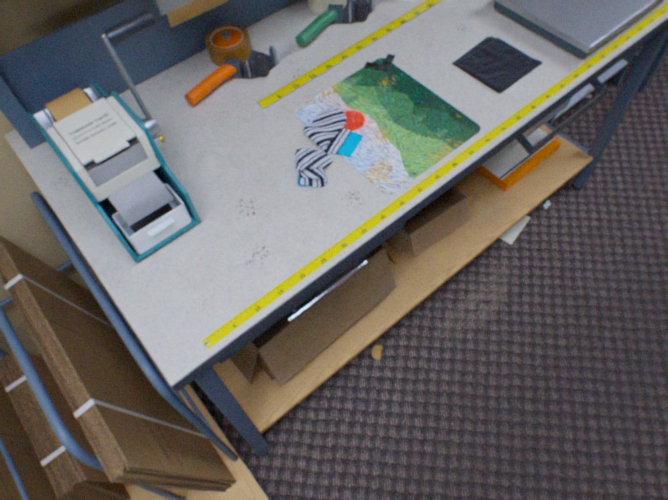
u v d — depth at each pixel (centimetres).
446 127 116.0
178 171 112.9
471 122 116.5
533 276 196.5
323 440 168.5
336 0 136.7
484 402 172.7
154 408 137.7
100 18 112.0
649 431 165.7
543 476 160.1
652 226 205.9
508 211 188.4
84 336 131.7
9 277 125.3
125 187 95.5
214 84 122.6
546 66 125.5
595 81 176.7
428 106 119.7
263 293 96.4
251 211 106.4
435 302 192.6
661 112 237.8
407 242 174.2
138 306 96.1
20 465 136.3
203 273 99.2
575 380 175.2
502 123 116.1
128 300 96.8
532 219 210.1
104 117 92.4
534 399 172.5
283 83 126.3
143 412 128.4
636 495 156.3
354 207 105.8
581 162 198.9
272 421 152.8
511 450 164.5
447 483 160.3
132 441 109.9
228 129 118.9
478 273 198.2
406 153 112.5
